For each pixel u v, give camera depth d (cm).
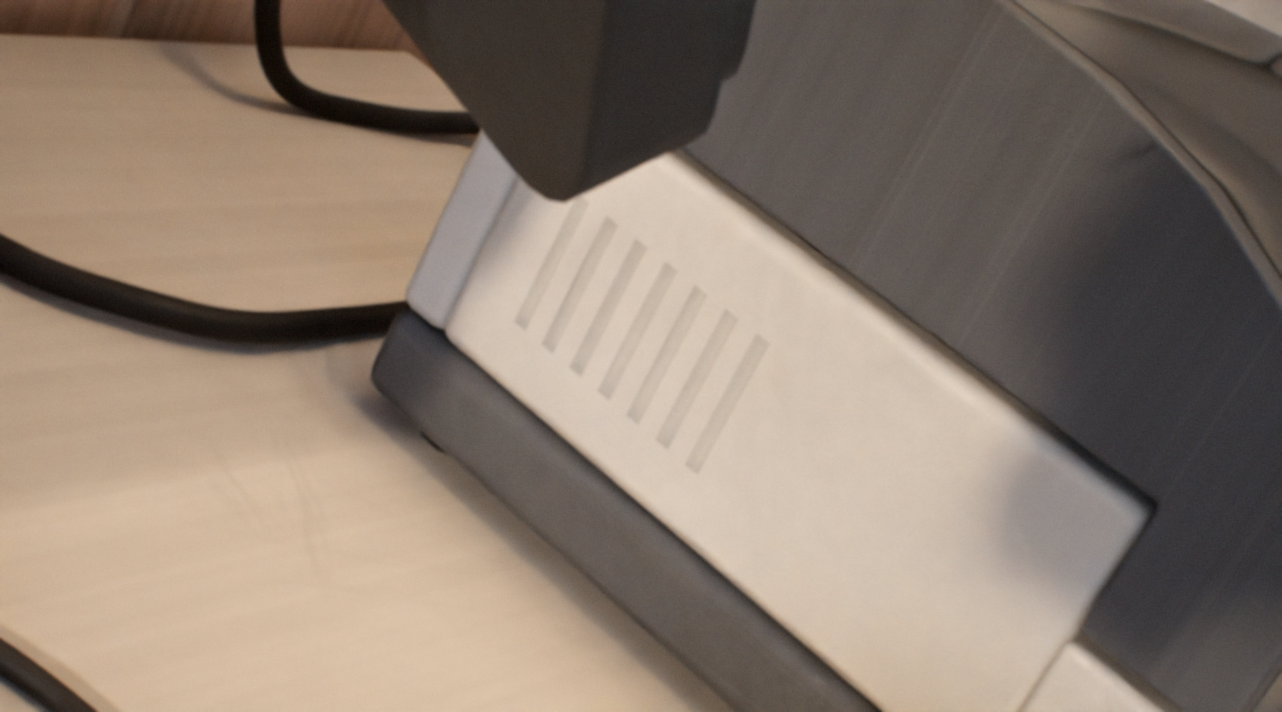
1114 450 32.3
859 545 34.9
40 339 38.0
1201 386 31.5
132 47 51.6
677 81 6.8
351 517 37.5
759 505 36.0
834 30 34.6
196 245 44.0
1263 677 31.3
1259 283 30.9
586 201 37.9
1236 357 31.2
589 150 6.9
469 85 7.4
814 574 35.4
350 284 45.6
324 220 47.9
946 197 33.7
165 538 34.4
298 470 38.1
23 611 31.2
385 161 52.5
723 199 36.2
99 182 44.5
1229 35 43.7
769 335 35.7
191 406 38.3
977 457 33.6
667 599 37.1
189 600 33.3
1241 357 31.1
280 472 37.8
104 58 50.2
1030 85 32.8
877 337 34.5
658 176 36.7
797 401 35.4
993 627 33.6
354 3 58.5
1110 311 32.2
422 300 39.9
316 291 44.6
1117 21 45.0
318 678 33.0
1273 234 43.4
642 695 36.8
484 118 7.4
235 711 31.4
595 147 6.9
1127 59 44.9
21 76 47.3
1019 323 33.1
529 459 38.7
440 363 39.8
